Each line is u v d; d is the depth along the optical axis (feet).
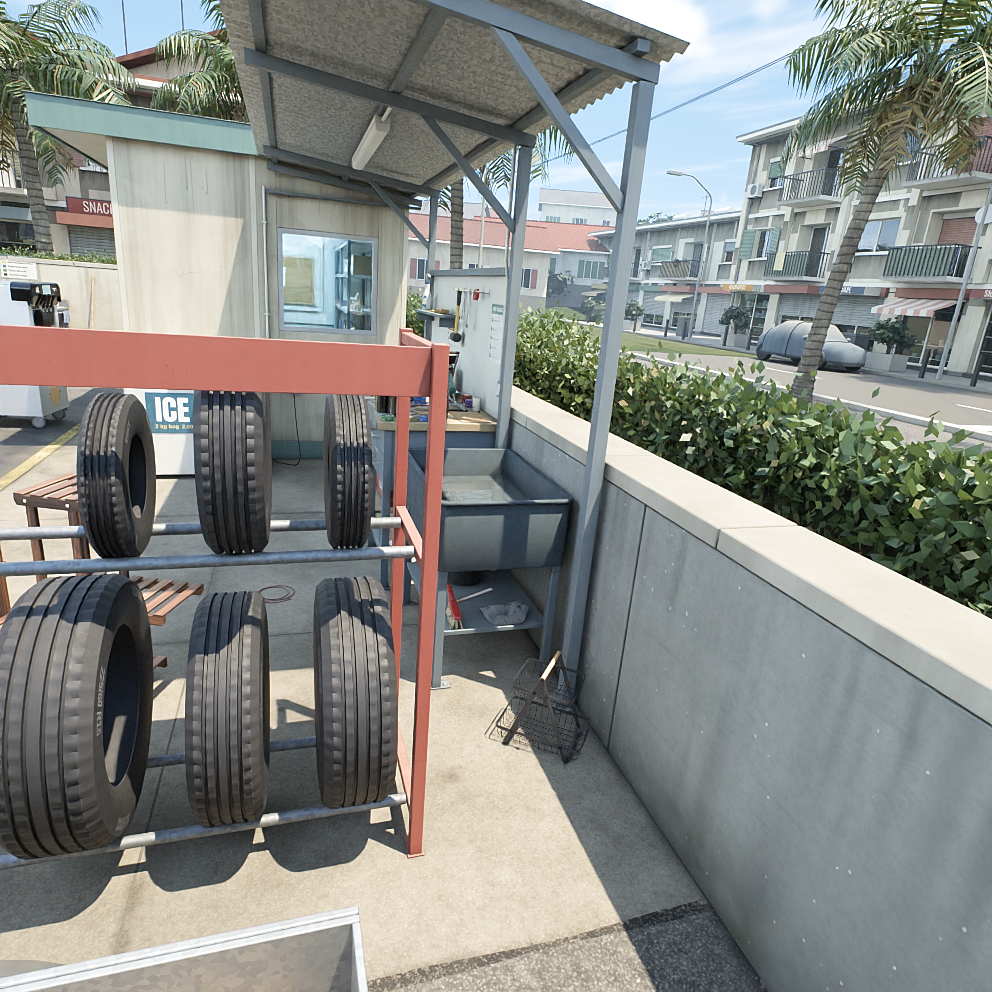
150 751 6.976
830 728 4.397
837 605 4.299
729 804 5.439
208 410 4.353
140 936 5.048
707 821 5.736
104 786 4.755
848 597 4.309
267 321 17.249
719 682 5.541
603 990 4.934
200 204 16.062
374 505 12.632
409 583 10.521
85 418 4.480
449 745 7.439
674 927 5.482
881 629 3.980
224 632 5.237
